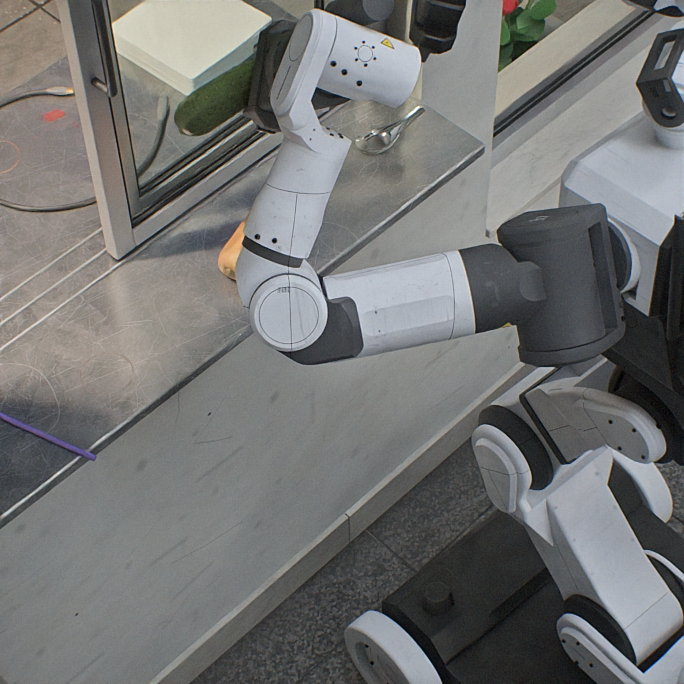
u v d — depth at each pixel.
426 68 2.237
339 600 2.896
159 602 2.575
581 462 2.473
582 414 2.128
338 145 1.657
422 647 2.664
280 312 1.660
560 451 2.315
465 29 2.253
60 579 2.309
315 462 2.696
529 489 2.453
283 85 1.645
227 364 2.304
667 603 2.504
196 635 2.745
